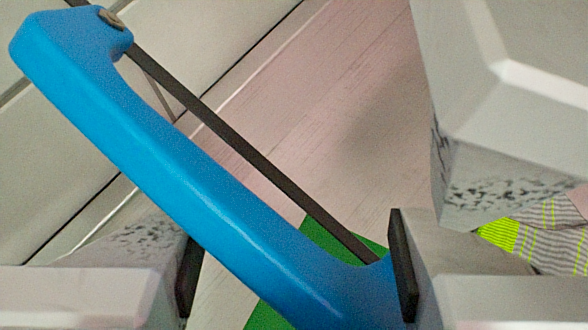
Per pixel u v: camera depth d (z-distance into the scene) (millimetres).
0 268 79
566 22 61
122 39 121
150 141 88
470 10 56
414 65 443
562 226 353
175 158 90
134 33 254
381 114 422
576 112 52
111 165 296
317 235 371
